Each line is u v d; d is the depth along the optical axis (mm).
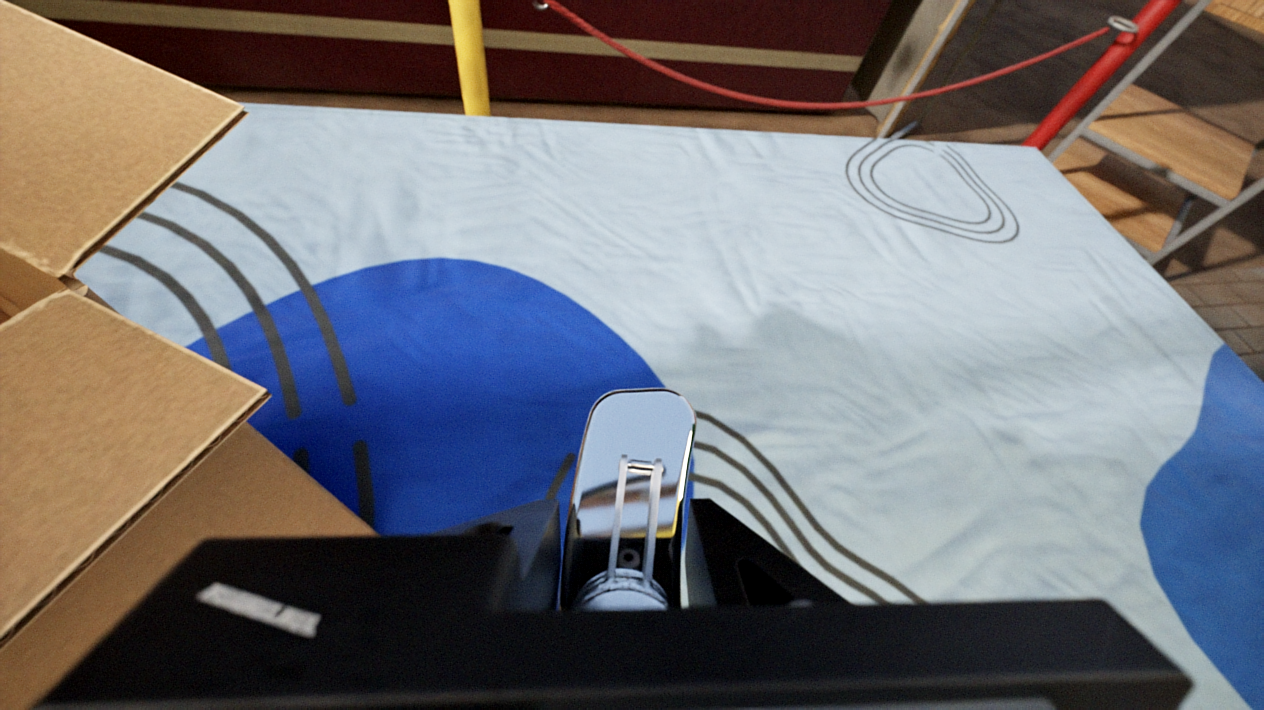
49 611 146
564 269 511
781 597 76
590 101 2031
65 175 128
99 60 144
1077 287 619
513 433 401
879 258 595
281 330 424
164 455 97
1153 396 530
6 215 122
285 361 408
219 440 103
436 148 591
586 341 463
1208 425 518
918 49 2008
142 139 133
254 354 408
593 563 92
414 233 509
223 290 438
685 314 500
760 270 553
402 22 1678
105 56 144
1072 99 1038
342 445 376
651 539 89
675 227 573
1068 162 1849
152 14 1544
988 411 486
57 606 147
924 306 558
